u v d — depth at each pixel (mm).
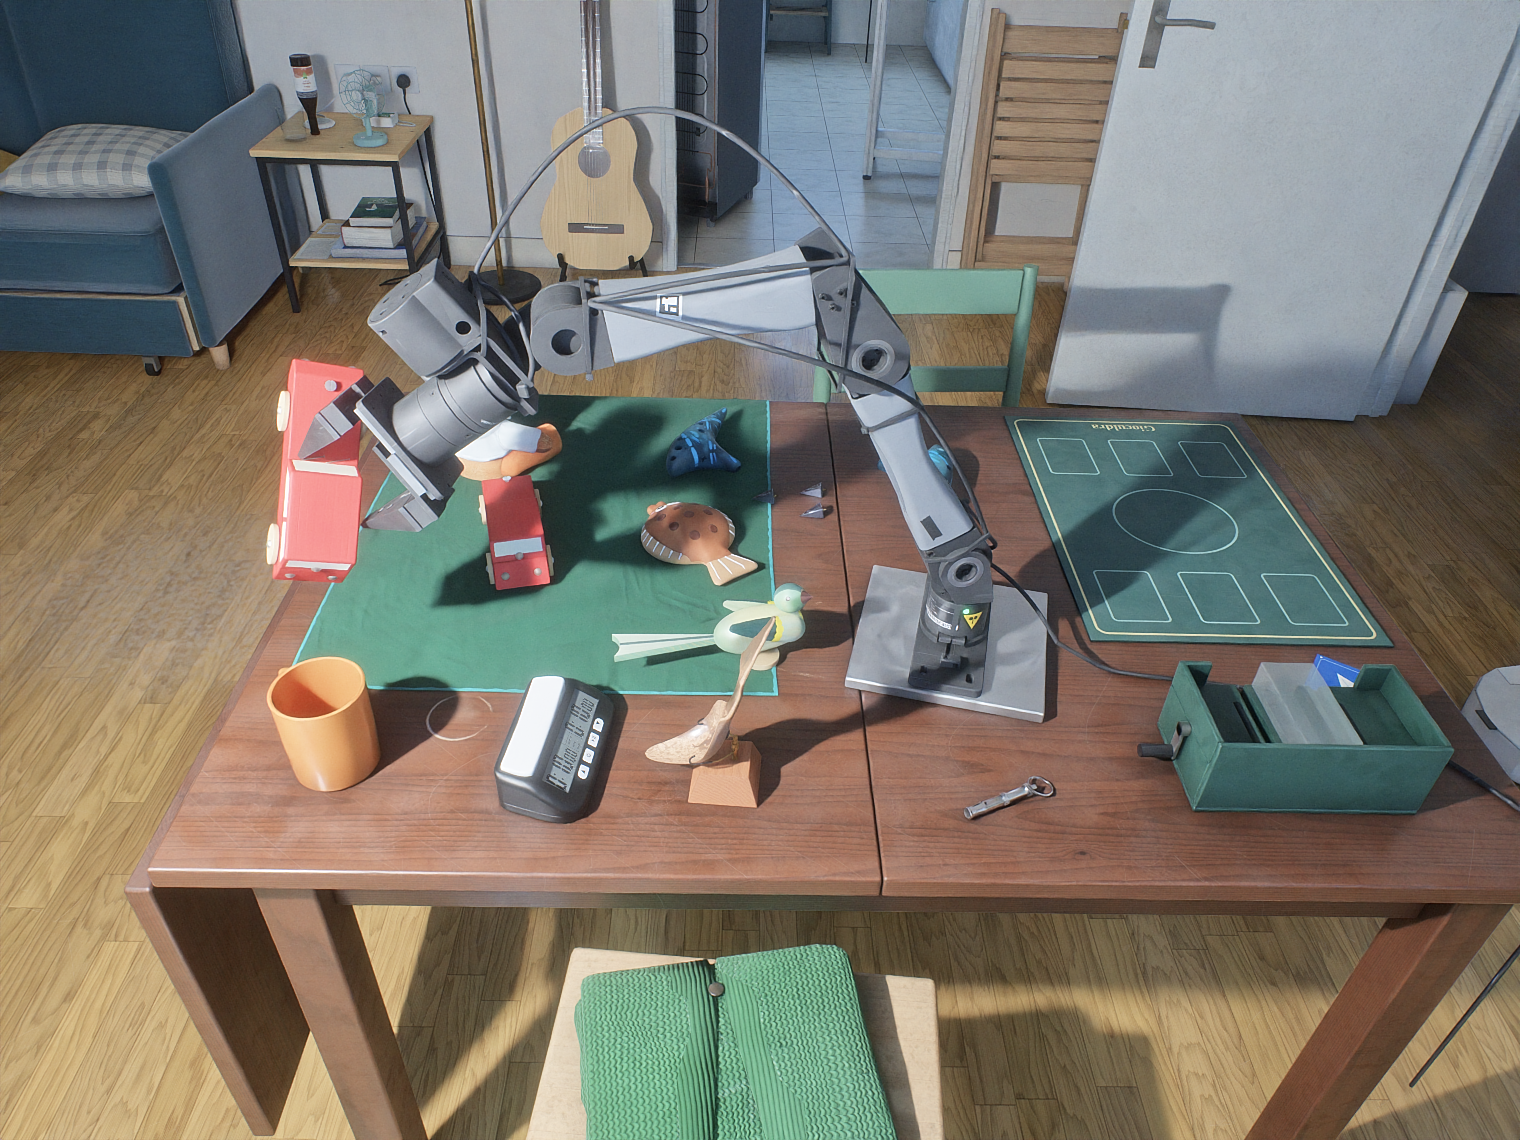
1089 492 1412
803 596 1077
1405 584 2514
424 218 3653
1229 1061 1568
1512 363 3495
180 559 2433
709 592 1220
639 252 3504
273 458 2785
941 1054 1562
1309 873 937
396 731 1035
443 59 3451
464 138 3600
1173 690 1036
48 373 3109
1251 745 937
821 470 1439
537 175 824
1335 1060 1171
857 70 6464
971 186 3612
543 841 937
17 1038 1535
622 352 863
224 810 952
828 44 6710
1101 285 2929
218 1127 1446
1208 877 930
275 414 2966
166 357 3213
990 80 3390
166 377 3114
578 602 1198
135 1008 1577
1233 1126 1493
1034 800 993
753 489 1395
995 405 3148
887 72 6449
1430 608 2444
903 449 969
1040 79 3399
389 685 1084
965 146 3631
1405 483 2876
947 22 5945
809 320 874
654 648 1085
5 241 2859
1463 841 971
